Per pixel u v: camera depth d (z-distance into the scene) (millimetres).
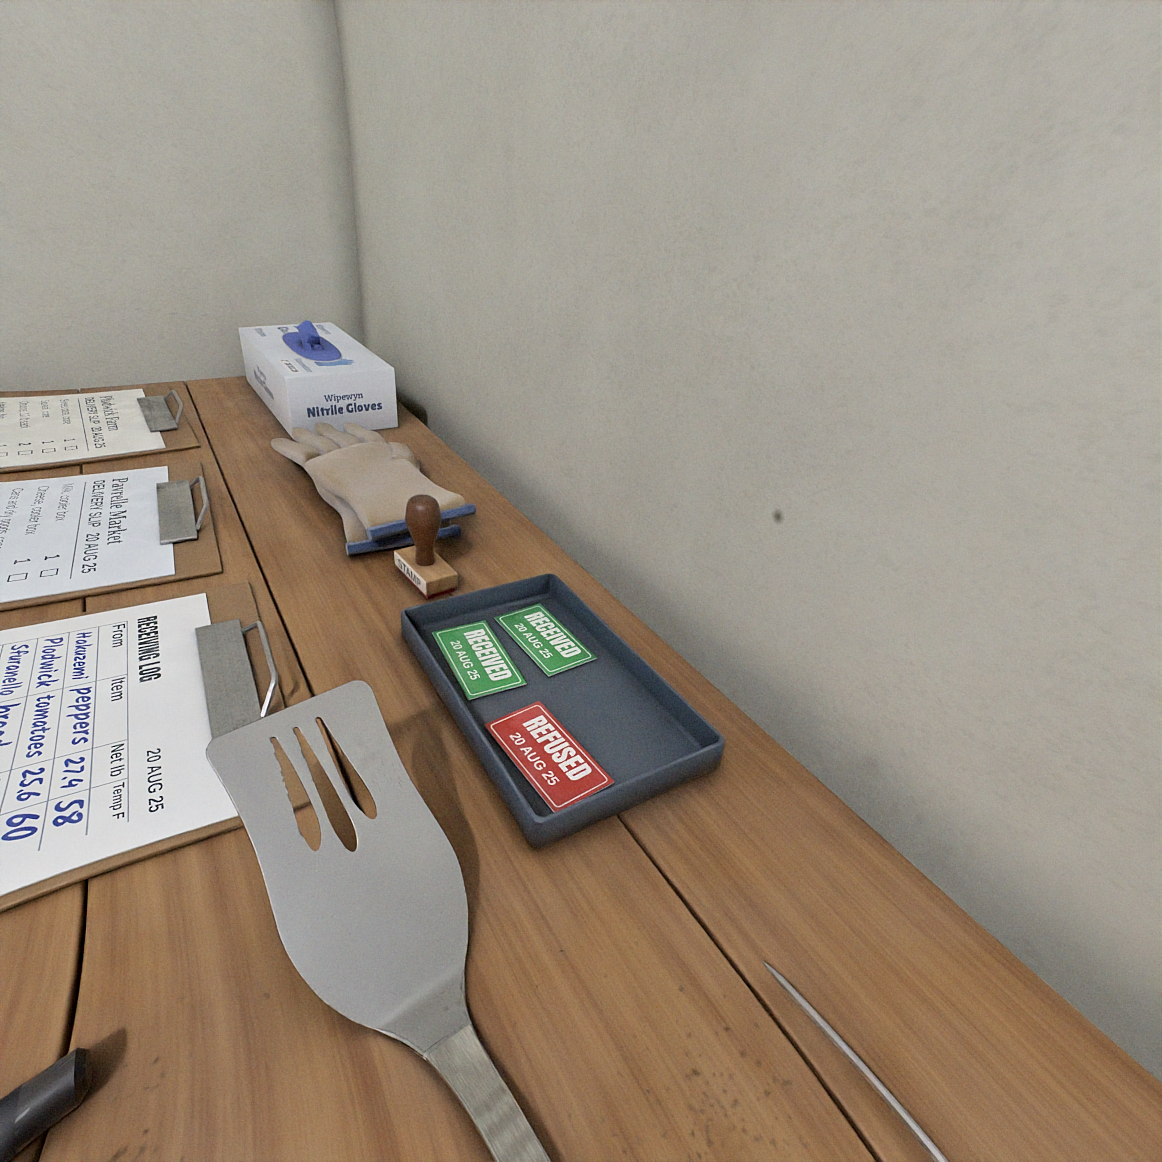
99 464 687
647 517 538
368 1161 239
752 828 365
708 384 450
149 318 939
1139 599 273
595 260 526
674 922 317
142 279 914
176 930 299
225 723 393
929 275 313
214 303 969
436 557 543
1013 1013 297
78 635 454
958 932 323
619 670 462
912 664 364
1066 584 292
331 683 438
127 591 507
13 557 528
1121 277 260
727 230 409
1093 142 263
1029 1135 268
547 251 581
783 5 351
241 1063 260
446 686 412
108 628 463
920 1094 269
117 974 284
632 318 503
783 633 440
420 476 630
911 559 352
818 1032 281
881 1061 275
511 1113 244
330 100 923
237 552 564
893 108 313
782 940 313
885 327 336
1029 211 277
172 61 841
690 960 303
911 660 364
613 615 523
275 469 705
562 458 634
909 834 389
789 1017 285
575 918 316
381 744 321
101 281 895
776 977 290
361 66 852
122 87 833
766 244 387
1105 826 303
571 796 367
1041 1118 272
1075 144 266
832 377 368
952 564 333
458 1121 248
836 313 358
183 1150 243
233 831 342
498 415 732
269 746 301
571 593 506
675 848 351
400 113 782
